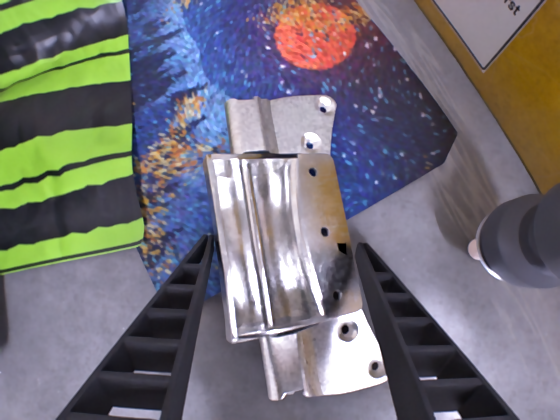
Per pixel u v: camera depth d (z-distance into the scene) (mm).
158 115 167
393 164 153
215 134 162
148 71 172
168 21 177
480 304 140
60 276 158
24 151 157
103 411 78
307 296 130
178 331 98
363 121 158
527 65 122
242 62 169
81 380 148
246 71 168
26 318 156
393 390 90
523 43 119
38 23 165
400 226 149
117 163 152
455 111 157
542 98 123
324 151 150
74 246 157
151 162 162
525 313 138
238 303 135
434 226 148
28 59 175
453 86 160
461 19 144
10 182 161
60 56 176
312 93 163
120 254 158
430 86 160
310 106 153
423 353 88
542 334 135
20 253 158
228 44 172
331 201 140
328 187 141
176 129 164
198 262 126
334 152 156
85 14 171
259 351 145
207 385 144
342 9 171
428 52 164
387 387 137
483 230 112
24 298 158
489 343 137
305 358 124
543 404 130
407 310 109
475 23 137
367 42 166
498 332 137
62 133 156
